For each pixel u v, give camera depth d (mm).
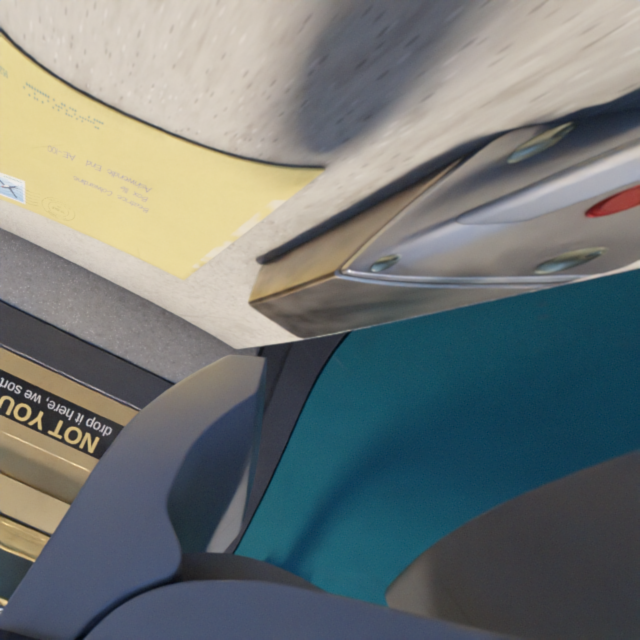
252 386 84
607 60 122
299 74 116
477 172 129
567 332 324
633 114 130
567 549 66
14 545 328
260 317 237
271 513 332
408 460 331
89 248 268
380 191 138
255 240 165
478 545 75
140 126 133
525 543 70
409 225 130
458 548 78
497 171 129
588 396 328
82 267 309
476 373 325
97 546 62
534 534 69
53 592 59
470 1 112
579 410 329
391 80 118
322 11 110
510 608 73
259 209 146
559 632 68
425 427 329
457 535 78
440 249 131
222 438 81
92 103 133
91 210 211
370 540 337
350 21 111
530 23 115
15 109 151
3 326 310
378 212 136
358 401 325
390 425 328
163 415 83
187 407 83
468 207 130
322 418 326
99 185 182
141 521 63
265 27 112
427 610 88
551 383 327
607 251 131
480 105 124
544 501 68
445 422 329
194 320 306
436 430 329
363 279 133
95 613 53
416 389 326
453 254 131
